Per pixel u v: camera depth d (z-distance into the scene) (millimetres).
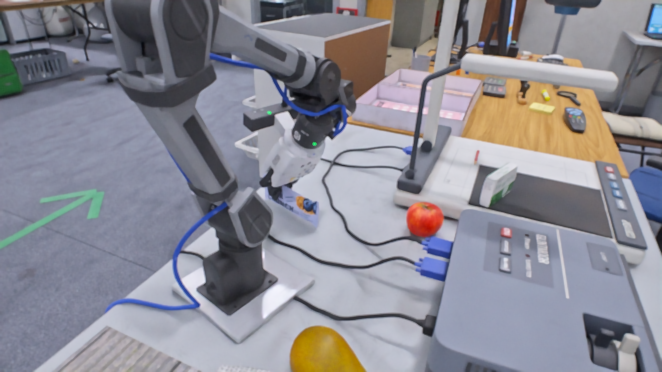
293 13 6679
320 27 1859
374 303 629
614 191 860
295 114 762
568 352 442
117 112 3341
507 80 1839
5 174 2386
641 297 658
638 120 2101
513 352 440
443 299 505
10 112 3266
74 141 2821
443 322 473
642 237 723
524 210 796
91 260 1762
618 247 716
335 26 1901
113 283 1647
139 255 1803
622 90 3583
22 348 1362
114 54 5136
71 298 1567
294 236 770
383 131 1245
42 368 509
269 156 722
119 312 594
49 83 3982
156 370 513
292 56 536
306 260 711
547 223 765
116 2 374
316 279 671
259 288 625
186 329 572
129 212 2092
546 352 441
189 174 488
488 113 1429
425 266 611
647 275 707
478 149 1053
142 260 1775
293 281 648
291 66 541
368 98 1417
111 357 526
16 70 3646
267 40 489
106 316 586
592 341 466
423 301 636
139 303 605
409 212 771
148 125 3119
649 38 3191
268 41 490
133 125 3109
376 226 808
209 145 463
